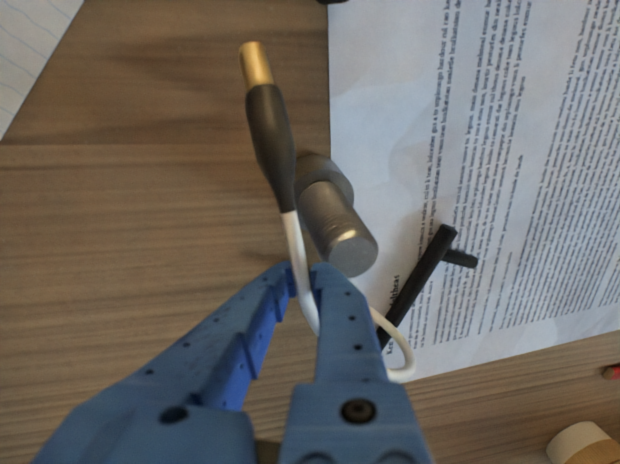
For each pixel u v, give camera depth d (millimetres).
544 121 195
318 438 51
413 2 154
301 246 112
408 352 173
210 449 50
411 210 203
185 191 170
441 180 198
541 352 299
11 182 152
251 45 110
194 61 146
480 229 221
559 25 172
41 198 157
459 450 345
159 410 58
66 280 178
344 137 175
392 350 255
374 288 224
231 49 147
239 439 52
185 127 157
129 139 154
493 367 293
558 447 372
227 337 90
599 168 220
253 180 175
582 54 182
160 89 148
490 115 187
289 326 224
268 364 235
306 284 118
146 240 177
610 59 187
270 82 108
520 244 235
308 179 159
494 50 171
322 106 166
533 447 379
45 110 142
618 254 262
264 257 197
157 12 136
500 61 174
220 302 204
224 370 84
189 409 58
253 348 96
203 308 203
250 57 109
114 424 61
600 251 256
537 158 206
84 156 154
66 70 138
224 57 148
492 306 257
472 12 161
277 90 106
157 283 190
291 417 55
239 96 156
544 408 345
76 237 169
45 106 142
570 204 228
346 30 153
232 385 88
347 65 160
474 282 241
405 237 211
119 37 137
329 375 76
